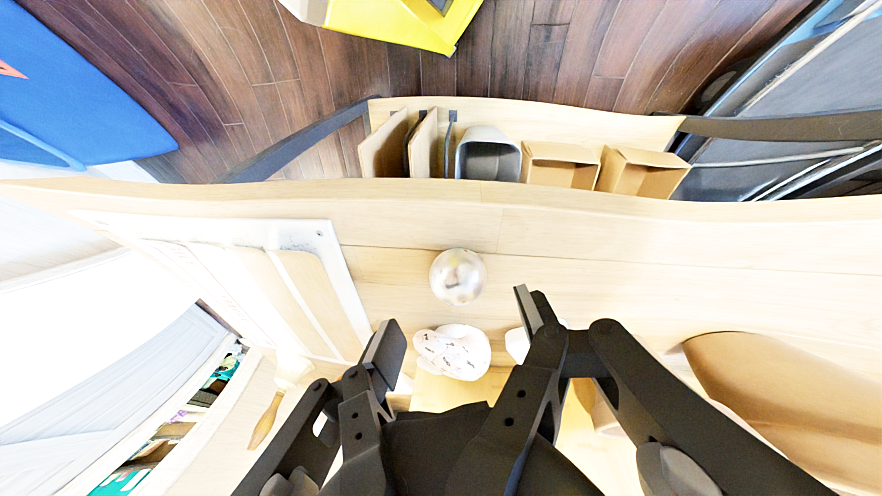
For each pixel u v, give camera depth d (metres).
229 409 0.578
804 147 0.724
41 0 0.833
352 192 0.180
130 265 1.123
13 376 1.055
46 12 0.849
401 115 0.708
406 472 0.054
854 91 0.652
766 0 0.642
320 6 0.078
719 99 0.645
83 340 1.132
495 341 0.284
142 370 2.056
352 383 0.094
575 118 0.712
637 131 0.700
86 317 1.127
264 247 0.208
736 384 0.210
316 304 0.261
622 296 0.211
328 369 0.434
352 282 0.233
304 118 0.957
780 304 0.196
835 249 0.156
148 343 2.060
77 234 1.090
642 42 0.671
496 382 0.316
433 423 0.067
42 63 0.848
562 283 0.207
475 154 0.846
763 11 0.651
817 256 0.160
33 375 1.078
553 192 0.177
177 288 1.390
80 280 1.029
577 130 0.737
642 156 0.648
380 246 0.200
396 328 0.138
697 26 0.655
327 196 0.177
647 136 0.704
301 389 0.645
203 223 0.196
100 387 1.907
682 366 0.306
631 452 0.240
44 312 0.991
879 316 0.194
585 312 0.232
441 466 0.053
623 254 0.177
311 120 0.962
